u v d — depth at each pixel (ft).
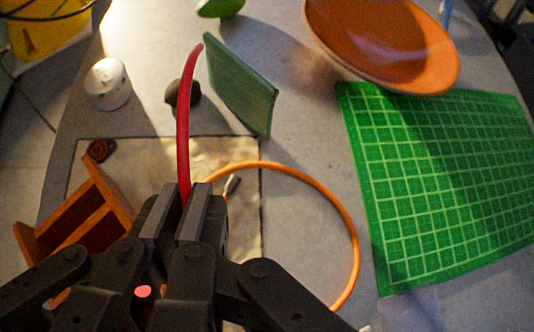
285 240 1.050
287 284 0.229
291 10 1.595
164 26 1.476
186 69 0.389
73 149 1.129
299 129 1.245
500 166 1.252
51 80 4.717
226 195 1.065
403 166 1.197
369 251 1.050
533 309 0.929
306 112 1.285
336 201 1.098
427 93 1.106
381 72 1.340
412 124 1.296
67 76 4.768
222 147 1.181
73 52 5.053
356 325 0.930
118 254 0.248
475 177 1.207
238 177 1.099
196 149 1.169
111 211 0.816
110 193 0.773
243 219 1.067
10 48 1.200
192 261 0.249
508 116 1.421
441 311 0.952
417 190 1.155
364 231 1.082
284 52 1.432
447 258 1.035
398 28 1.483
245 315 0.242
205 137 1.194
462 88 1.455
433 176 1.189
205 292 0.219
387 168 1.186
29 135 4.172
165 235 0.305
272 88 0.927
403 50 1.448
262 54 1.415
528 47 4.471
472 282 1.004
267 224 1.070
